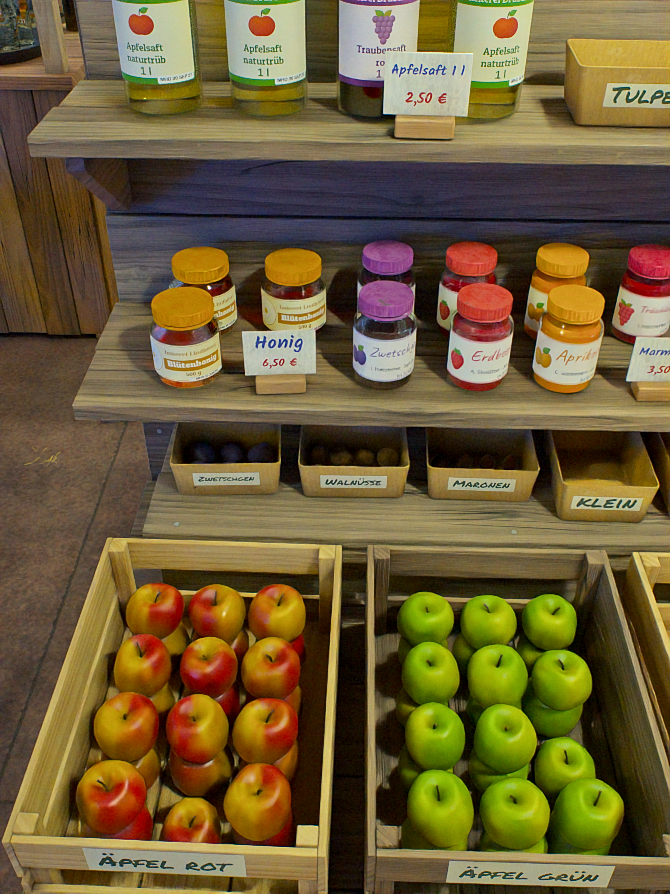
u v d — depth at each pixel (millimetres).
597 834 856
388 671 1135
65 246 3047
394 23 876
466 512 1200
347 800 1005
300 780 1016
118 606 1158
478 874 817
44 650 2164
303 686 1117
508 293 1022
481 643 1062
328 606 1147
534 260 1182
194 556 1129
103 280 3139
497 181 1115
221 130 914
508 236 1162
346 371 1101
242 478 1201
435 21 1003
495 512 1200
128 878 928
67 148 904
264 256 1191
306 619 1195
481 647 1067
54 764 928
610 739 1047
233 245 1183
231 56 915
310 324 1137
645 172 1102
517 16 871
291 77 917
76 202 2946
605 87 893
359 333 1028
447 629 1061
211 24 1012
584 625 1157
